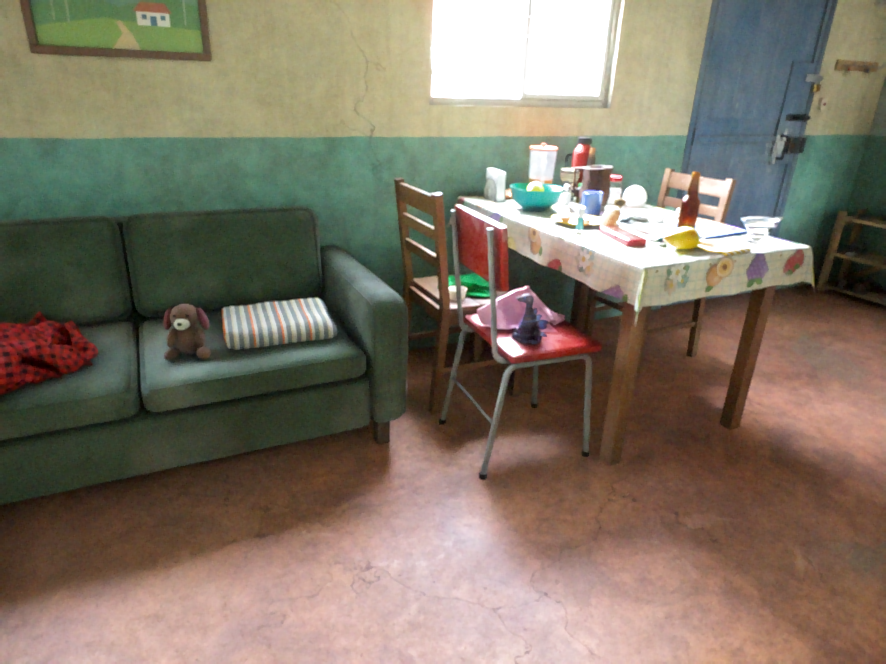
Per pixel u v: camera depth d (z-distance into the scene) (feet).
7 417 5.133
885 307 12.648
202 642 4.632
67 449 5.539
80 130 6.801
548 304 10.748
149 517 5.910
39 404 5.256
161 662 4.465
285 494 6.311
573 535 5.879
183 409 5.958
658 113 10.289
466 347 9.987
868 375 9.514
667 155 10.715
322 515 6.025
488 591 5.192
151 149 7.173
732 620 4.999
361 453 7.051
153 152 7.193
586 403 6.867
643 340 9.171
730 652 4.712
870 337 11.026
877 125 12.785
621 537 5.877
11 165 6.642
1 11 6.150
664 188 9.895
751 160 11.694
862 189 13.229
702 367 9.576
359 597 5.085
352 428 6.838
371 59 7.900
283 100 7.622
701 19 9.964
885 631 4.946
